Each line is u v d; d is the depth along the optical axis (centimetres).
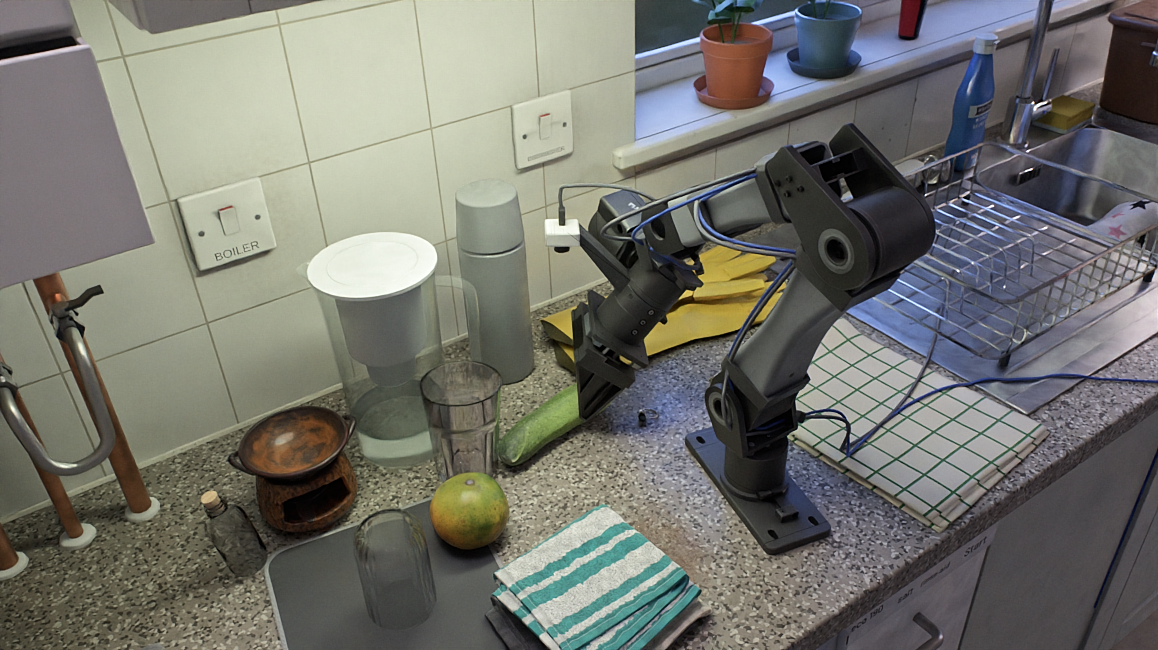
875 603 93.1
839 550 95.1
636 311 102.8
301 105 100.9
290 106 100.3
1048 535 129.2
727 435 96.6
